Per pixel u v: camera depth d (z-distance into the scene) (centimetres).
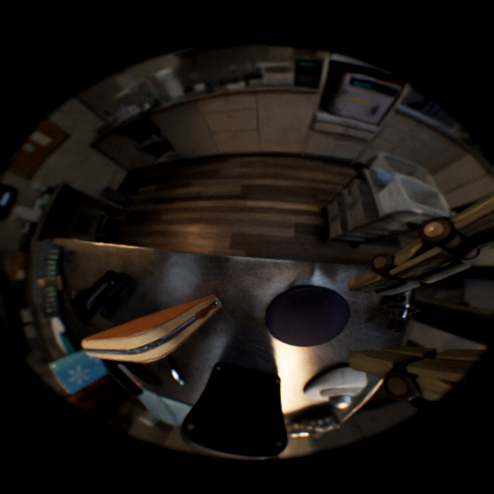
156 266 15.6
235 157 129.1
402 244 90.1
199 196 122.0
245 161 125.7
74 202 81.8
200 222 115.9
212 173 126.9
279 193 112.7
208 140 98.3
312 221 104.7
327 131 70.0
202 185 124.7
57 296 18.0
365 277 6.1
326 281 13.1
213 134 89.6
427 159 52.3
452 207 62.0
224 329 13.2
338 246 98.5
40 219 39.7
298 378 10.6
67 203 73.7
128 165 125.7
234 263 14.5
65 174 56.8
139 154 107.9
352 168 110.5
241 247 107.3
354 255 95.5
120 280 14.1
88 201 95.0
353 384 6.8
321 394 7.8
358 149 83.0
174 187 129.8
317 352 11.4
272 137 92.0
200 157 132.8
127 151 96.5
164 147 137.2
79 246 19.7
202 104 50.4
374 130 51.3
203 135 90.1
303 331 11.5
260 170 120.5
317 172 113.4
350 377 7.9
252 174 120.4
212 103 50.4
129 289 15.6
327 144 88.9
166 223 120.8
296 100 44.2
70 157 50.9
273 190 114.0
